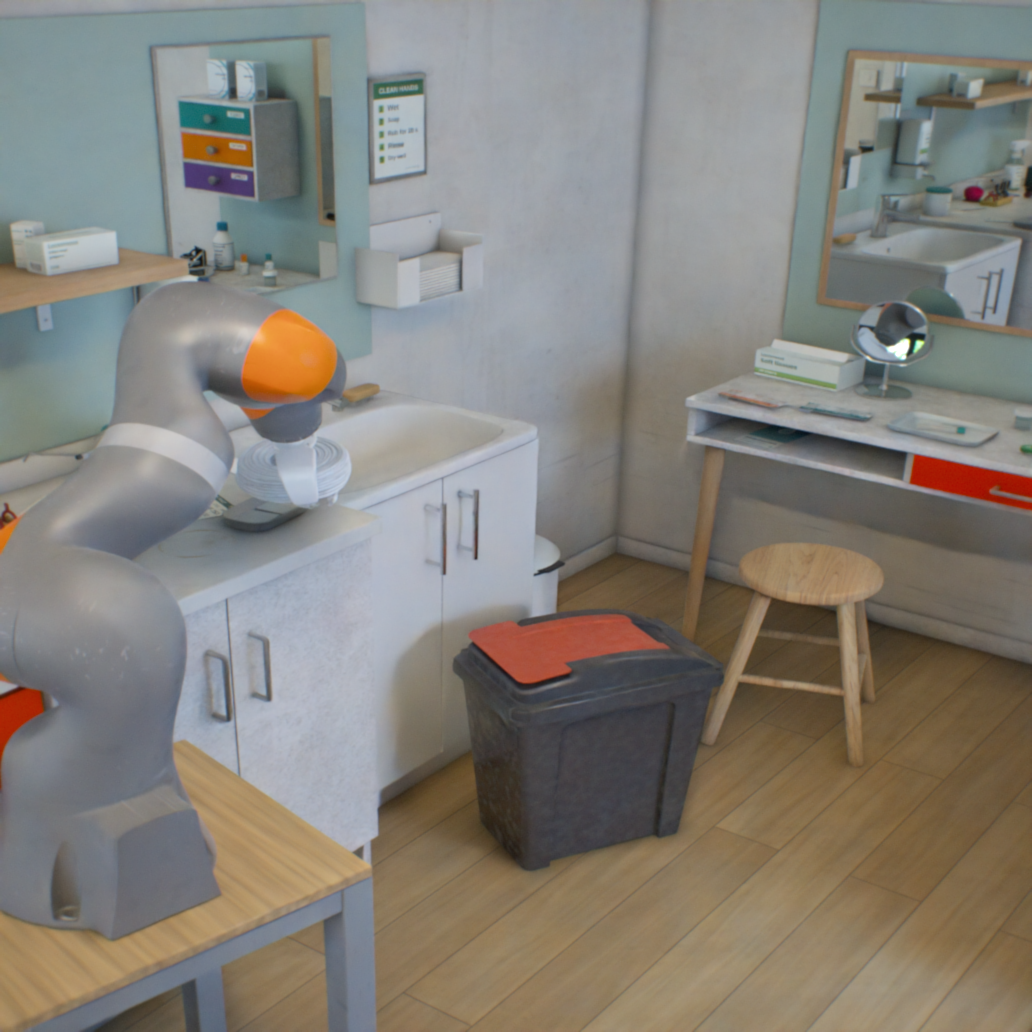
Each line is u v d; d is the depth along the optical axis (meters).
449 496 2.835
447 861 2.896
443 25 3.078
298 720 2.511
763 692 3.553
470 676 2.777
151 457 1.570
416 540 2.796
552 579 3.472
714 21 3.554
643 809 2.941
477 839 2.967
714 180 3.712
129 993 1.533
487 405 3.616
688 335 3.923
